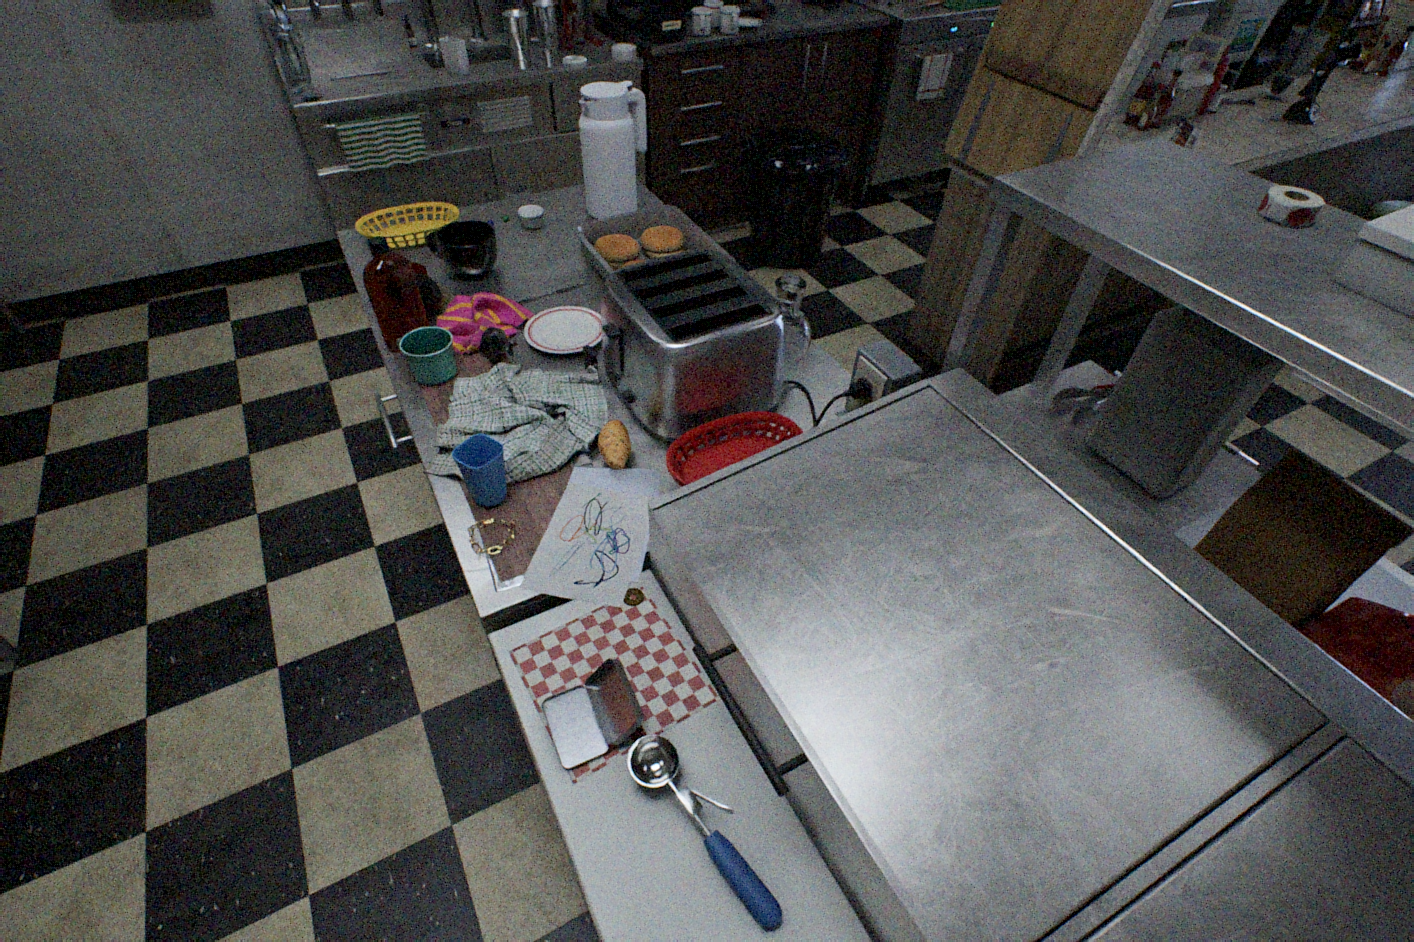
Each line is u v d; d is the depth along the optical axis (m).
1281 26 5.119
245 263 3.177
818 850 0.761
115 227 2.868
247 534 2.188
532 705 0.867
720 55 2.995
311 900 1.501
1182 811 0.646
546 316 1.434
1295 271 0.771
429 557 2.142
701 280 1.231
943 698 0.730
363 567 2.110
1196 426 1.036
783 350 1.185
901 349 2.950
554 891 1.523
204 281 3.146
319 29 2.602
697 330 1.139
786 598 0.821
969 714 0.717
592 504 1.097
